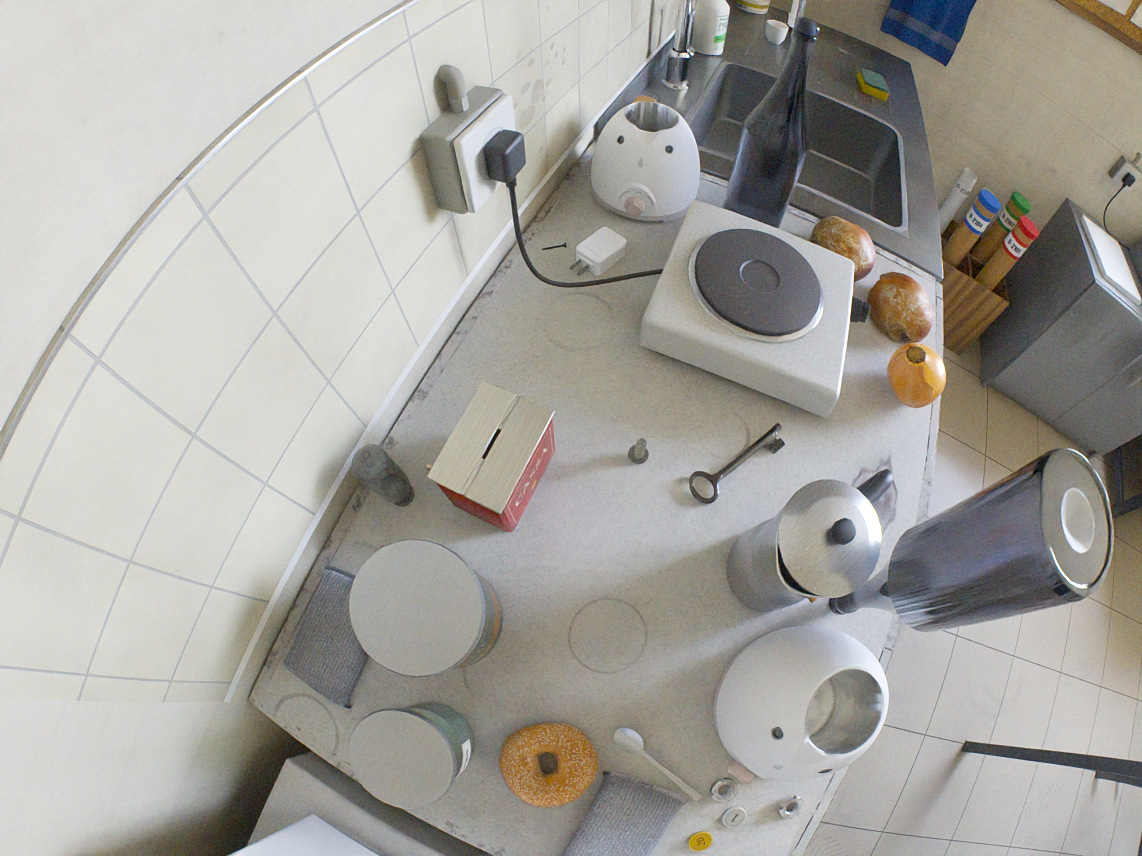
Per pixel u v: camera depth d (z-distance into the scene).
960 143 1.190
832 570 0.327
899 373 0.514
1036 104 0.877
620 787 0.386
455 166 0.396
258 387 0.329
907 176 0.740
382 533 0.510
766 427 0.546
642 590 0.480
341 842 0.360
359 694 0.439
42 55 0.095
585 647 0.459
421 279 0.481
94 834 0.207
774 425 0.540
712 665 0.446
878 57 0.985
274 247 0.291
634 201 0.626
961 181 1.222
